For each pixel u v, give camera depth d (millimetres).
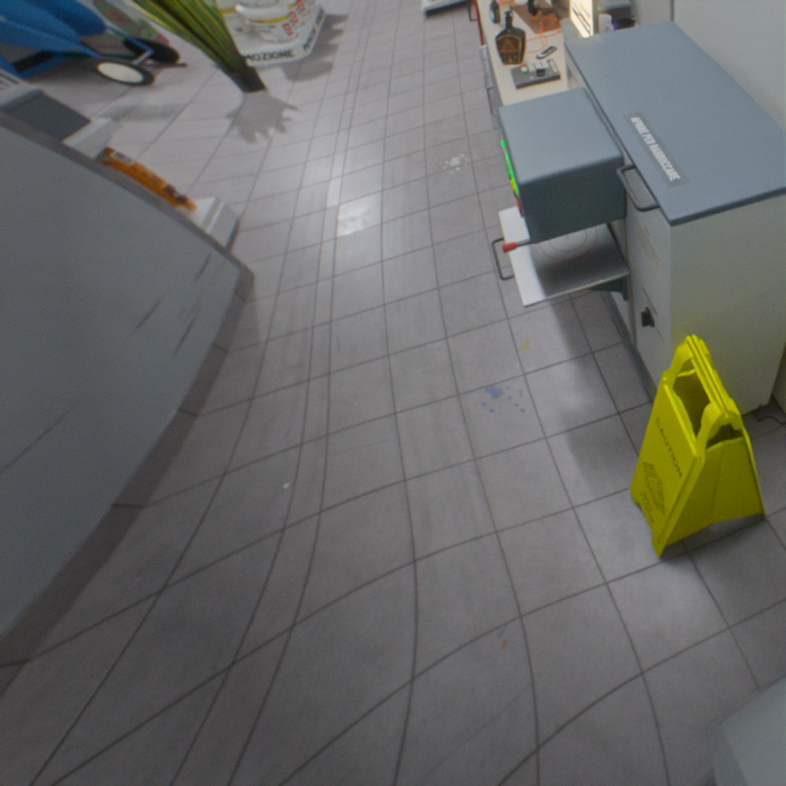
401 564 1429
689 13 1779
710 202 1118
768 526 1681
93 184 1686
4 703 1310
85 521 1437
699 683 1287
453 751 1180
